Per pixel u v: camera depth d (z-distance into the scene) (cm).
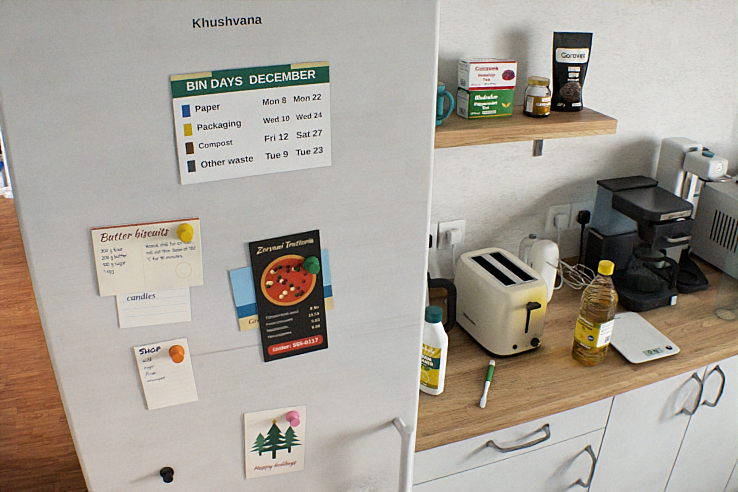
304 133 90.2
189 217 89.6
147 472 104.4
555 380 156.3
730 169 219.8
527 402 148.8
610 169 199.8
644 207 174.6
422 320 110.5
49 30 73.8
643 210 173.8
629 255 198.1
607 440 169.6
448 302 162.5
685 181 191.5
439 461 149.2
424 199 100.9
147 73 80.0
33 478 237.5
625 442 173.3
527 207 194.5
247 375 103.1
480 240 193.4
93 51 76.6
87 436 97.9
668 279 198.3
